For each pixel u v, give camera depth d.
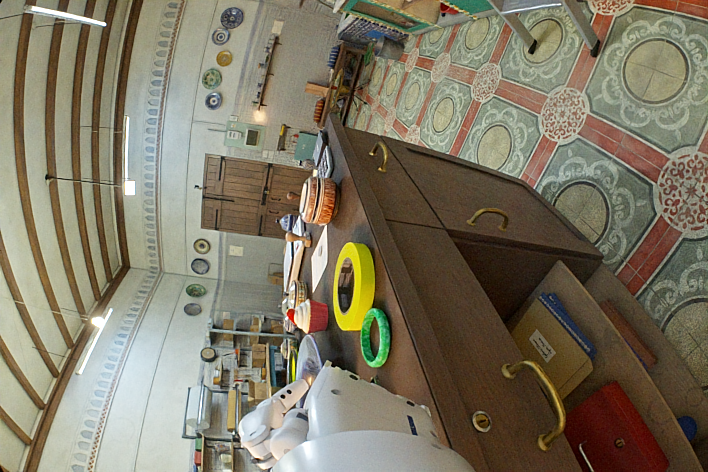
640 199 0.731
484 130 1.560
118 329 3.643
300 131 4.886
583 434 0.432
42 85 1.765
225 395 3.552
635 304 0.646
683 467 0.241
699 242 0.522
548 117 1.132
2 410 1.108
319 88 4.298
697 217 0.532
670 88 0.585
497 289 0.691
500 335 0.347
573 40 0.958
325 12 3.828
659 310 0.623
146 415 2.738
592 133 0.918
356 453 0.064
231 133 4.484
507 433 0.231
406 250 0.435
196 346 4.115
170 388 3.266
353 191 0.498
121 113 3.683
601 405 0.419
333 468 0.058
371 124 3.456
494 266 0.627
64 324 2.719
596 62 0.865
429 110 2.177
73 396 2.328
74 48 2.098
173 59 3.631
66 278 2.951
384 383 0.305
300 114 4.744
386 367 0.306
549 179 1.125
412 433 0.121
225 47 3.831
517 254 0.622
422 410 0.161
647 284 0.680
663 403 0.343
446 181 0.779
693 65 0.483
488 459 0.205
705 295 0.484
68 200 2.891
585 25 0.781
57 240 2.695
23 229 1.934
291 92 4.518
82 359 2.312
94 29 2.338
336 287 0.454
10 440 1.098
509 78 1.370
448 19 1.856
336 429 0.102
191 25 3.457
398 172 0.689
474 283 0.423
